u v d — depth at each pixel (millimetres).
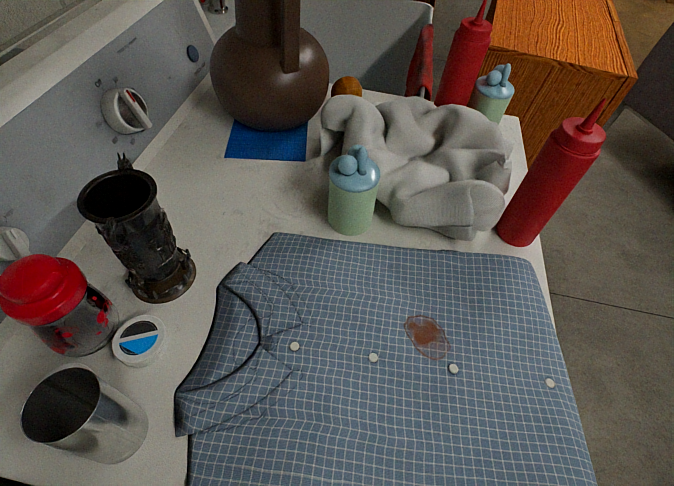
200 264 452
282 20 475
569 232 1776
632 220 1858
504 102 585
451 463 328
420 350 394
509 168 557
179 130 603
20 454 322
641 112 1904
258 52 525
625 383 1344
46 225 410
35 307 302
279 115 564
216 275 444
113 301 414
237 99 548
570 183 412
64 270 308
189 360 381
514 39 1128
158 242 365
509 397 367
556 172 405
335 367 378
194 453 329
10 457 320
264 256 458
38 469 316
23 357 371
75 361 372
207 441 335
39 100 404
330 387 365
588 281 1609
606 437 1227
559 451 334
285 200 527
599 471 1165
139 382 365
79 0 636
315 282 432
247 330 402
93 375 282
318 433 336
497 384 374
